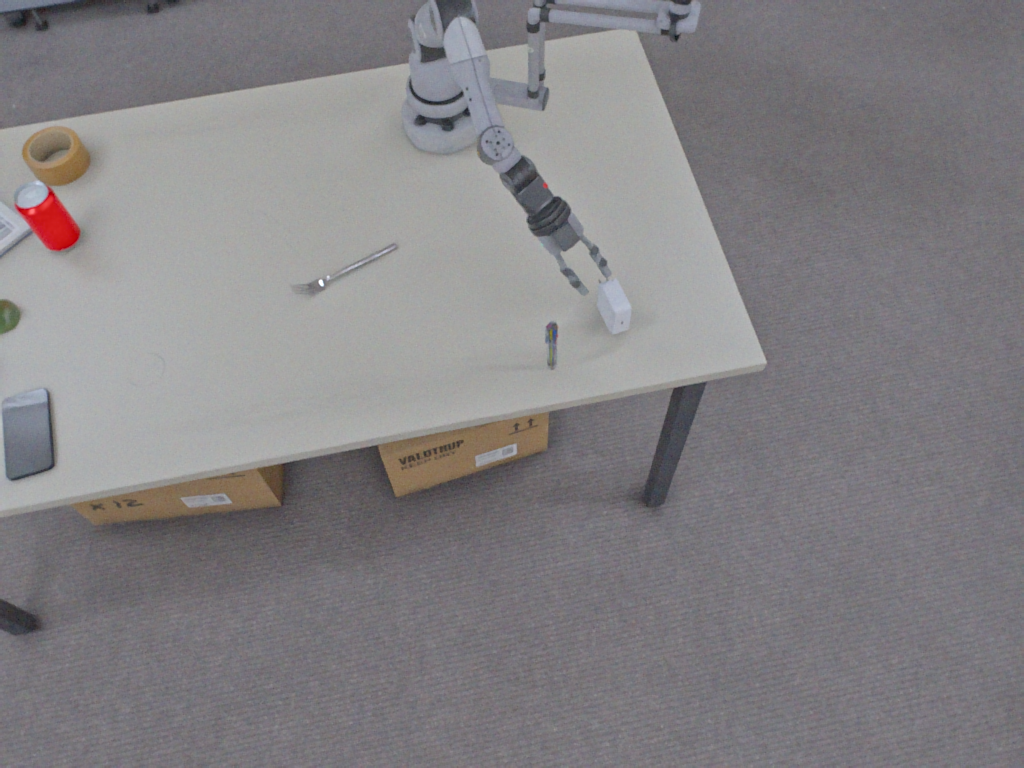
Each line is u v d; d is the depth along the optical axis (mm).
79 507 2014
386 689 1919
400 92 1737
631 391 1422
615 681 1915
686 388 1570
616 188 1609
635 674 1920
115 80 2821
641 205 1589
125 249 1572
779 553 2039
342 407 1412
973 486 2103
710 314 1477
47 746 1882
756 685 1903
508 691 1911
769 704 1884
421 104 1583
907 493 2099
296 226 1587
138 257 1563
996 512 2072
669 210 1582
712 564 2030
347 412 1408
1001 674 1901
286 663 1950
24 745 1884
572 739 1862
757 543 2051
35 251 1575
